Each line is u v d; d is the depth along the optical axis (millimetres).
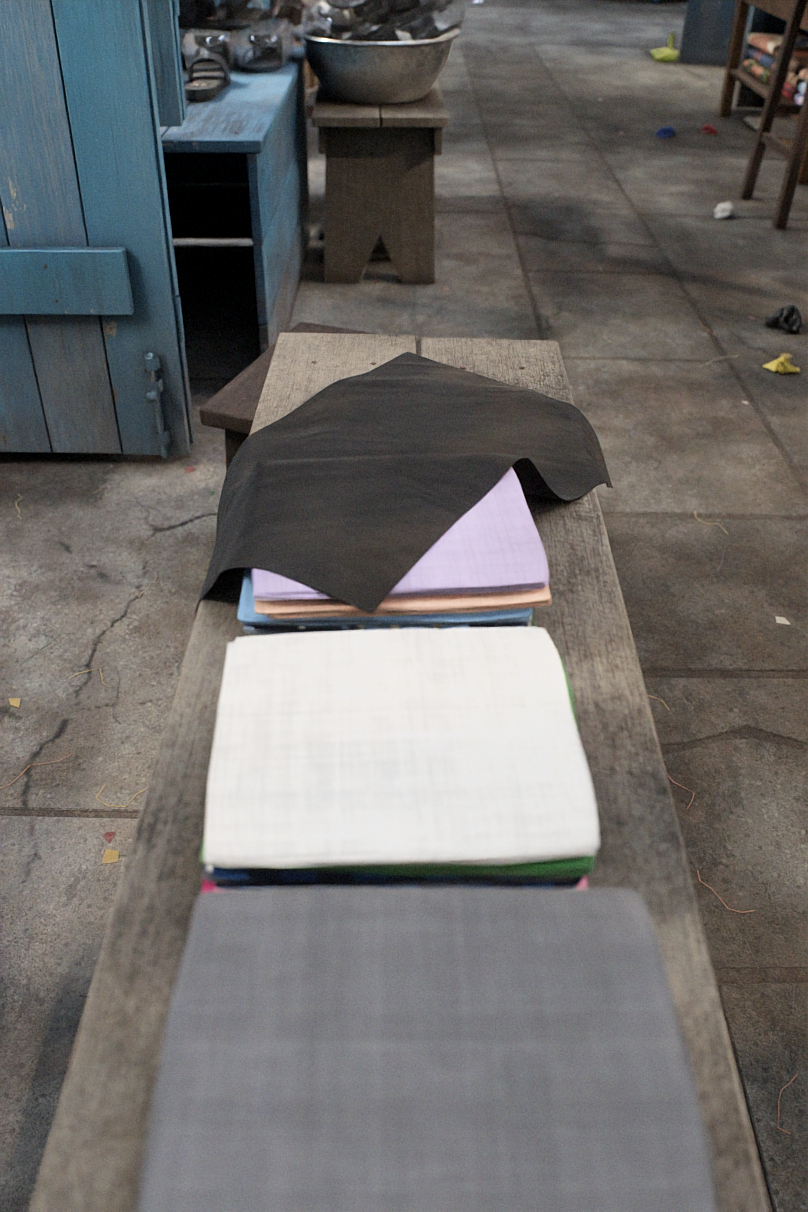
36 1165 885
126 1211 443
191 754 669
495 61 5346
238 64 2346
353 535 761
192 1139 379
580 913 465
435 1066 405
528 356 1182
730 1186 457
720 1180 459
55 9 1396
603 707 713
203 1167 371
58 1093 939
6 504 1758
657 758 675
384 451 974
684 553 1672
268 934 453
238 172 2725
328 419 1023
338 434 998
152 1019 519
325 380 1120
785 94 3740
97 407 1783
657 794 650
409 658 649
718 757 1307
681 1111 390
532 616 772
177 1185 366
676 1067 404
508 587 720
